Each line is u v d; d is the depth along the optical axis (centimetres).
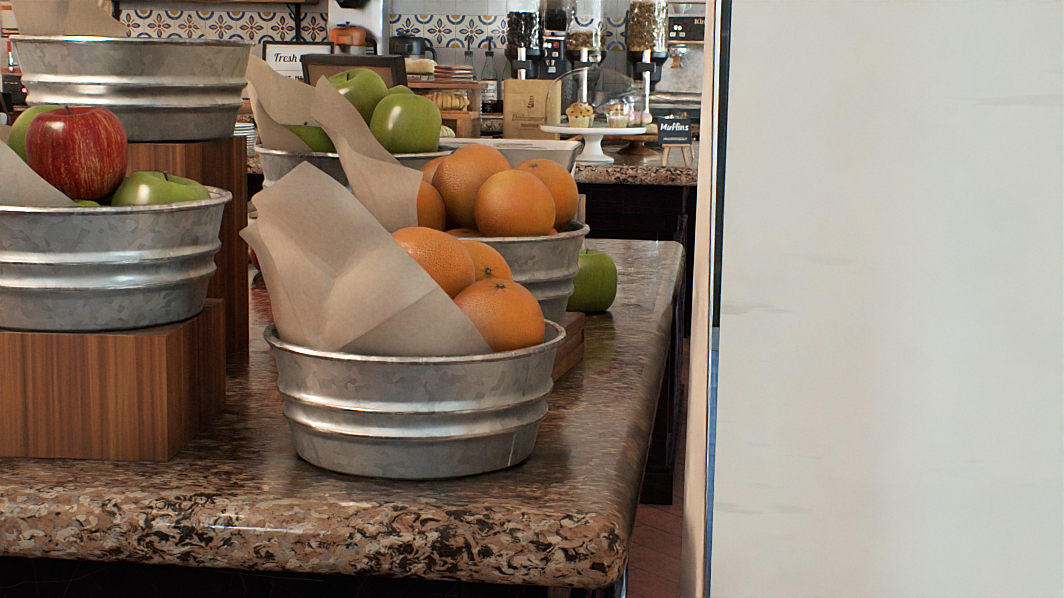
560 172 144.7
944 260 87.1
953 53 85.4
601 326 169.3
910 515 89.3
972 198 86.6
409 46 688.2
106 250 108.9
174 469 109.3
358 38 701.1
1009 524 89.3
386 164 132.9
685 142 414.3
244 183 151.7
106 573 109.2
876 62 86.0
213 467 110.0
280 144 157.4
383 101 157.8
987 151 86.2
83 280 109.1
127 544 102.8
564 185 144.3
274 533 101.5
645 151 461.1
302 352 106.0
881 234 87.2
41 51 136.2
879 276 87.6
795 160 87.5
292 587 107.7
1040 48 85.2
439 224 138.6
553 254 137.2
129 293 110.8
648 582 365.5
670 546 392.4
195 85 137.6
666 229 417.8
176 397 112.9
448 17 733.5
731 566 91.8
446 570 100.6
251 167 422.9
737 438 90.5
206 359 121.1
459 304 108.8
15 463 110.2
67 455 111.5
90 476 107.2
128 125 136.6
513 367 107.2
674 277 211.7
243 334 153.2
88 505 103.2
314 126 161.5
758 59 87.0
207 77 138.7
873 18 85.7
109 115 115.3
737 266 89.0
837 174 87.2
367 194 136.5
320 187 98.3
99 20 152.7
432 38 735.9
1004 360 87.9
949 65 85.5
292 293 106.5
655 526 408.8
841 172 87.2
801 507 90.4
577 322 148.3
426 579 102.0
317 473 108.9
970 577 89.8
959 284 87.3
